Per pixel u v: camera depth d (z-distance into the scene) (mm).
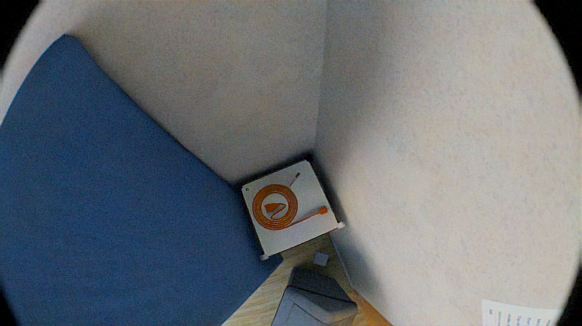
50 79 63
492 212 128
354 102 372
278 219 792
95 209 140
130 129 249
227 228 592
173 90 322
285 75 419
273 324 727
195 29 226
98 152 165
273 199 828
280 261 1197
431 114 189
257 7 232
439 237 245
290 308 706
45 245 56
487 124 110
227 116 476
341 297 828
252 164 804
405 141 267
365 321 1205
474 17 58
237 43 291
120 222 177
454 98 142
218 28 245
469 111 128
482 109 110
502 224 112
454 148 171
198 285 288
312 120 663
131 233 191
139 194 237
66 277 68
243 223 814
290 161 940
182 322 193
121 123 225
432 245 269
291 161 945
